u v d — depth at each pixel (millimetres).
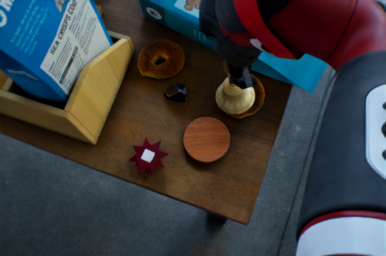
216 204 854
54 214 1549
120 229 1530
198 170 876
